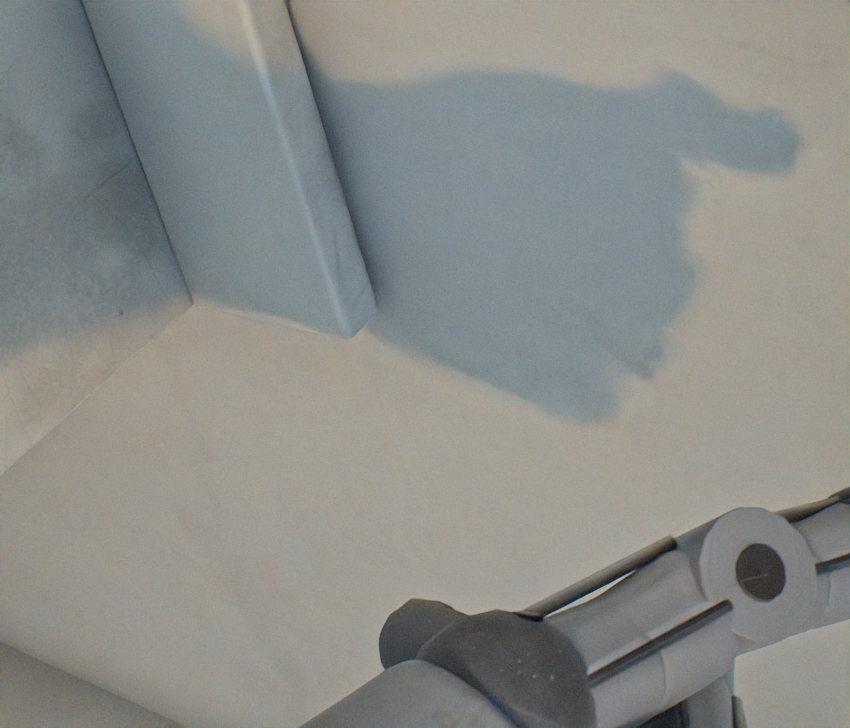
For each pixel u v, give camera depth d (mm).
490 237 455
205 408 606
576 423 483
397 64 433
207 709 786
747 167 385
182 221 500
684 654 176
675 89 383
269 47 433
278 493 613
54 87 462
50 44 458
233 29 430
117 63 469
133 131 486
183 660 766
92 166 481
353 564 613
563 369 471
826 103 359
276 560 647
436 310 489
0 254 458
